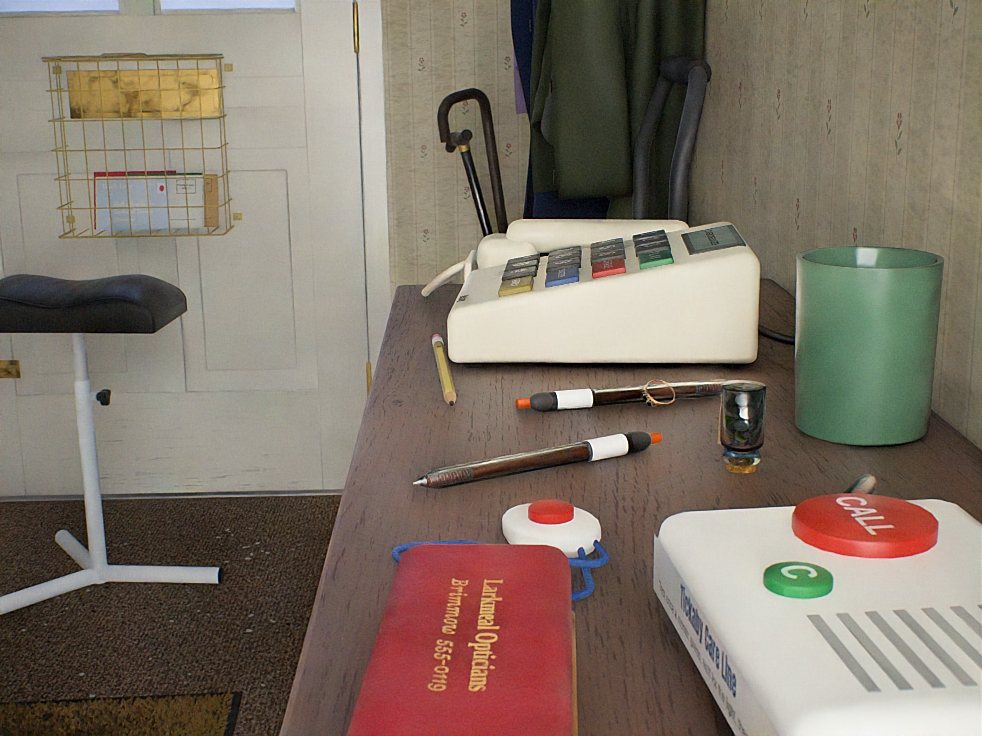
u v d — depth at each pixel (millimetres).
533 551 477
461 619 423
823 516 478
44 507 2953
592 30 1574
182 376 2935
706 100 1601
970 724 356
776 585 428
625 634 499
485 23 2765
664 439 733
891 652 388
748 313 863
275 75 2784
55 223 2854
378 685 383
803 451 709
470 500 643
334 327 2915
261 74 2783
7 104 2787
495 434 746
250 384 2954
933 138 826
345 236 2868
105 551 2539
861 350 701
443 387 825
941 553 460
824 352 712
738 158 1419
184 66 2776
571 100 1597
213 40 2765
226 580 2546
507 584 449
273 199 2852
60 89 2659
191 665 2207
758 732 379
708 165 1596
